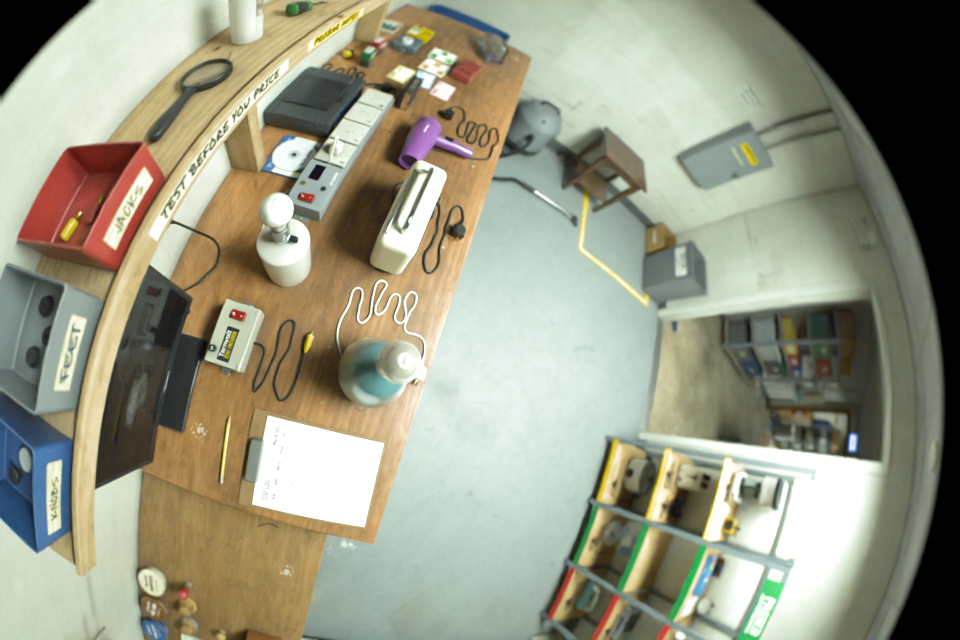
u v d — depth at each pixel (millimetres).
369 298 727
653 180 1784
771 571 890
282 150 618
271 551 803
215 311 617
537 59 1177
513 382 1889
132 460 439
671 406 2481
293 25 238
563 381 2012
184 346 586
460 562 1837
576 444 2073
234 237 616
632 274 2251
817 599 479
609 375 2159
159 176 214
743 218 1437
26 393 152
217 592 746
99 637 360
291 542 821
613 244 2174
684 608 1142
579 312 2046
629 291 2234
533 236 1912
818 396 2513
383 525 1680
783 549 708
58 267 185
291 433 681
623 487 2086
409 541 1730
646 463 1941
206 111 230
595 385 2112
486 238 1803
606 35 753
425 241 762
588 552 2010
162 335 468
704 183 1403
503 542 1925
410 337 761
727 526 1186
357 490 732
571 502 2091
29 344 173
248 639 722
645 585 1638
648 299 2327
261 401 662
